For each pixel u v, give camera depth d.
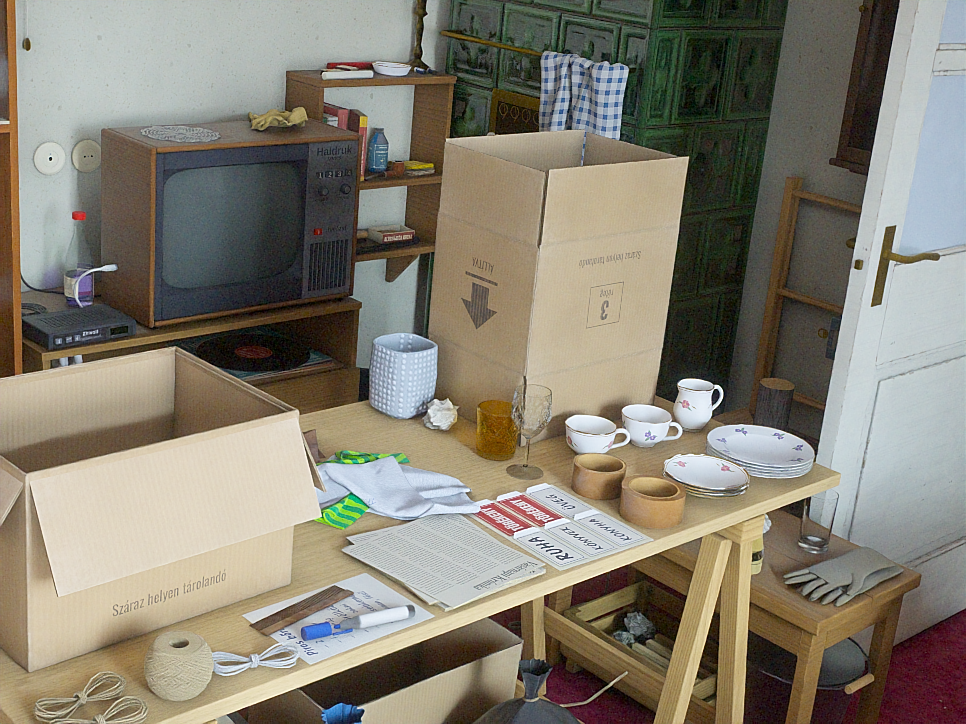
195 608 1.844
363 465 2.294
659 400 2.795
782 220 4.016
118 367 2.003
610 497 2.319
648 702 3.064
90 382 1.978
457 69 4.097
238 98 3.794
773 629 2.747
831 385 2.972
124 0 3.489
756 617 2.774
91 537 1.649
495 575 2.013
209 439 1.777
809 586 2.732
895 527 3.307
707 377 4.153
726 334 4.148
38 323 3.186
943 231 3.061
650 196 2.535
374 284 4.321
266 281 3.511
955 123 2.957
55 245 3.563
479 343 2.532
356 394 3.775
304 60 3.900
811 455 2.485
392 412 2.559
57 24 3.392
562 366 2.514
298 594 1.931
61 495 1.634
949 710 3.244
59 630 1.702
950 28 2.831
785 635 2.727
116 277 3.394
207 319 3.456
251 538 1.874
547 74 3.710
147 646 1.772
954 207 3.062
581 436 2.445
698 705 2.759
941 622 3.643
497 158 2.422
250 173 3.392
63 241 3.574
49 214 3.526
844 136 3.713
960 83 2.921
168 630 1.812
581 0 3.700
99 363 1.974
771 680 2.817
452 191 2.521
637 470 2.449
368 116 4.109
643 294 2.607
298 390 3.635
